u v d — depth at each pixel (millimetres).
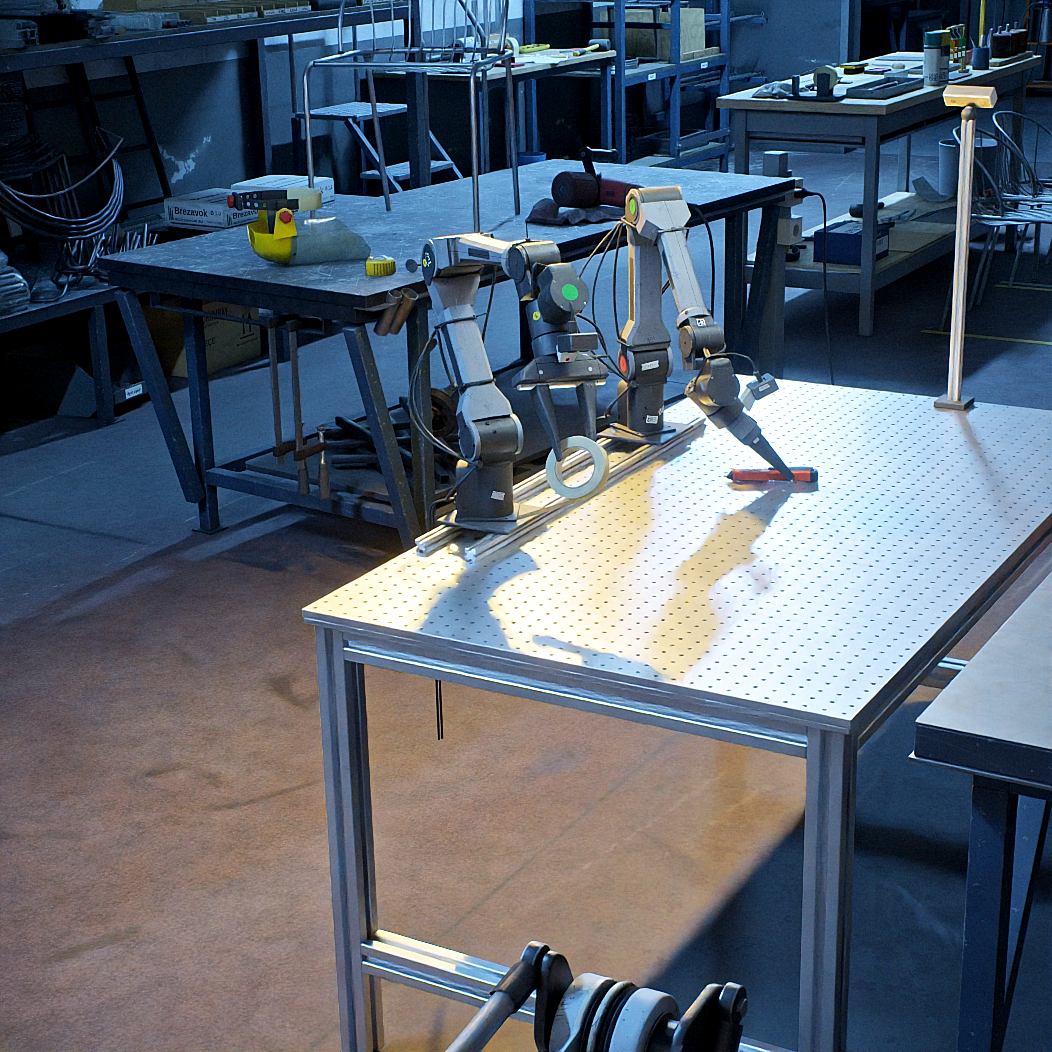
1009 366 6849
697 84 11853
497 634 2558
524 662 2498
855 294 8056
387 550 5129
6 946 3258
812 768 2337
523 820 3649
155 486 5718
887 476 3180
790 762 3860
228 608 4747
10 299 5918
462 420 2898
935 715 2014
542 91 10239
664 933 3250
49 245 7052
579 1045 1106
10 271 5951
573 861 3494
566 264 2619
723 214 5655
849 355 7055
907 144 8947
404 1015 3034
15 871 3505
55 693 4272
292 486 5088
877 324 7521
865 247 7234
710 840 3558
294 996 3093
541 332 2648
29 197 6718
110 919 3335
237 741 4013
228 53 7977
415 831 3617
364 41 8788
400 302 4456
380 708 4156
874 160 7116
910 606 2621
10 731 4086
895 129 7277
